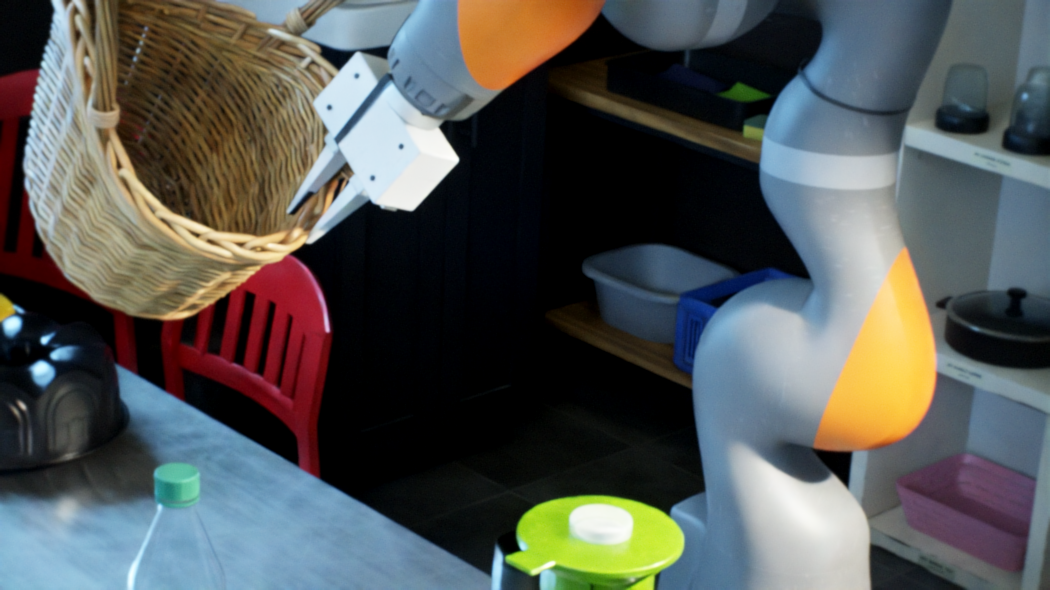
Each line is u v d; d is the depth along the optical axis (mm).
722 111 4109
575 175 4662
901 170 3896
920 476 4172
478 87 1919
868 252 2152
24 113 3721
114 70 1887
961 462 4248
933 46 2089
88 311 4118
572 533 1805
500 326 4308
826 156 2126
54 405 2407
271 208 2121
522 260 4283
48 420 2404
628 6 1988
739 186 4647
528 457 4425
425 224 4077
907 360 2171
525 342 4359
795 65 4461
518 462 4401
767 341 2190
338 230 3950
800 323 2187
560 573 1774
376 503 4198
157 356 3933
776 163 2159
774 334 2189
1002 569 3986
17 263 3765
